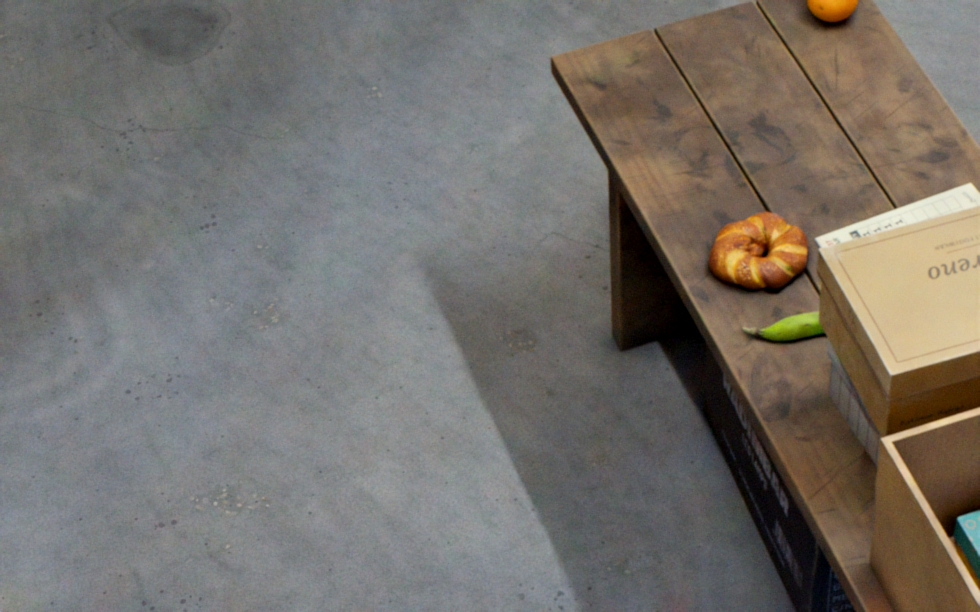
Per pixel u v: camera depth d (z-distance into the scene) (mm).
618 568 3141
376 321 3451
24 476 3378
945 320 2484
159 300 3536
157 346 3484
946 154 2910
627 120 3019
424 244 3526
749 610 3073
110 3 3946
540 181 3568
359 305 3474
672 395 3295
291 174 3650
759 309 2806
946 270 2523
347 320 3460
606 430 3276
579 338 3379
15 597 3256
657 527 3170
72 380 3469
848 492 2635
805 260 2816
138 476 3348
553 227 3510
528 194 3556
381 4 3849
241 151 3695
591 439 3271
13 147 3774
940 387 2491
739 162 2952
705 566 3123
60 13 3949
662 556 3142
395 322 3445
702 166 2954
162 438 3381
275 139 3699
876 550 2537
